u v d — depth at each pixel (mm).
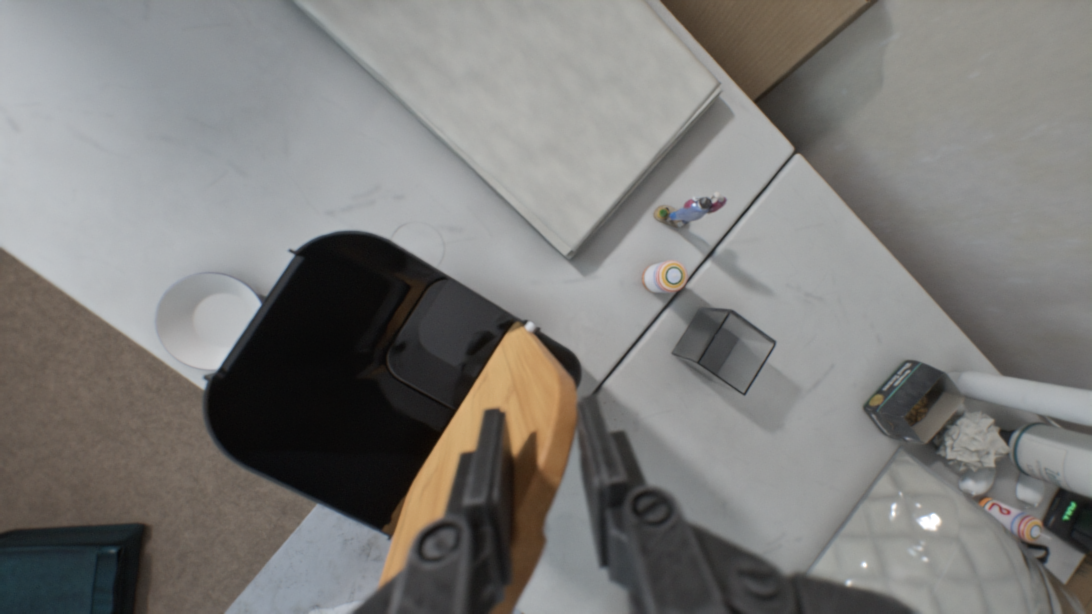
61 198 380
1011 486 598
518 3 418
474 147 416
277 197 412
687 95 454
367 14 394
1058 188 427
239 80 401
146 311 396
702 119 488
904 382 525
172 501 1054
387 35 397
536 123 426
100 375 1014
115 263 390
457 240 444
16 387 984
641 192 479
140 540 1030
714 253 502
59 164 378
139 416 1032
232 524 1081
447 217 442
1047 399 453
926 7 382
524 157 426
